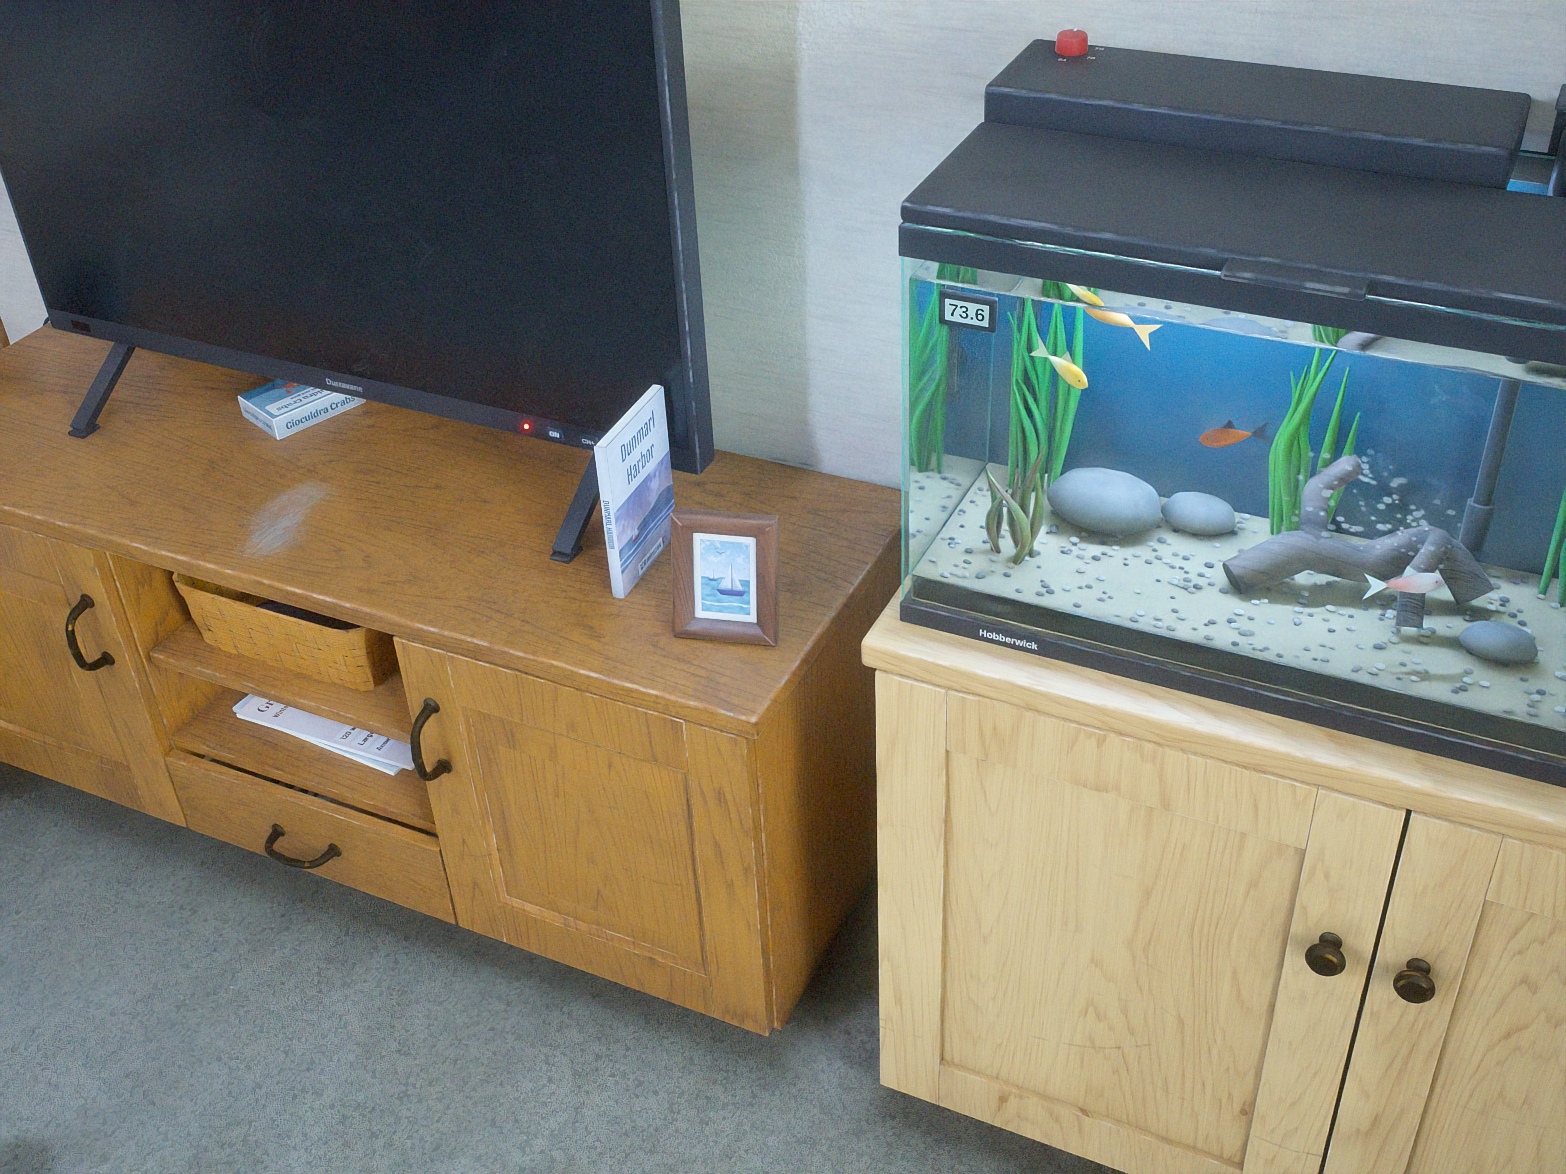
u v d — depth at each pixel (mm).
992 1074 1801
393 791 2089
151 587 2097
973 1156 1892
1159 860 1522
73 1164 1930
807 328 1925
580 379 1865
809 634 1758
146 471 2072
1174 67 1430
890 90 1716
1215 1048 1628
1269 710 1414
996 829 1591
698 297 1767
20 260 2469
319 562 1899
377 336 1965
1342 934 1466
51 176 2057
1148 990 1623
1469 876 1372
